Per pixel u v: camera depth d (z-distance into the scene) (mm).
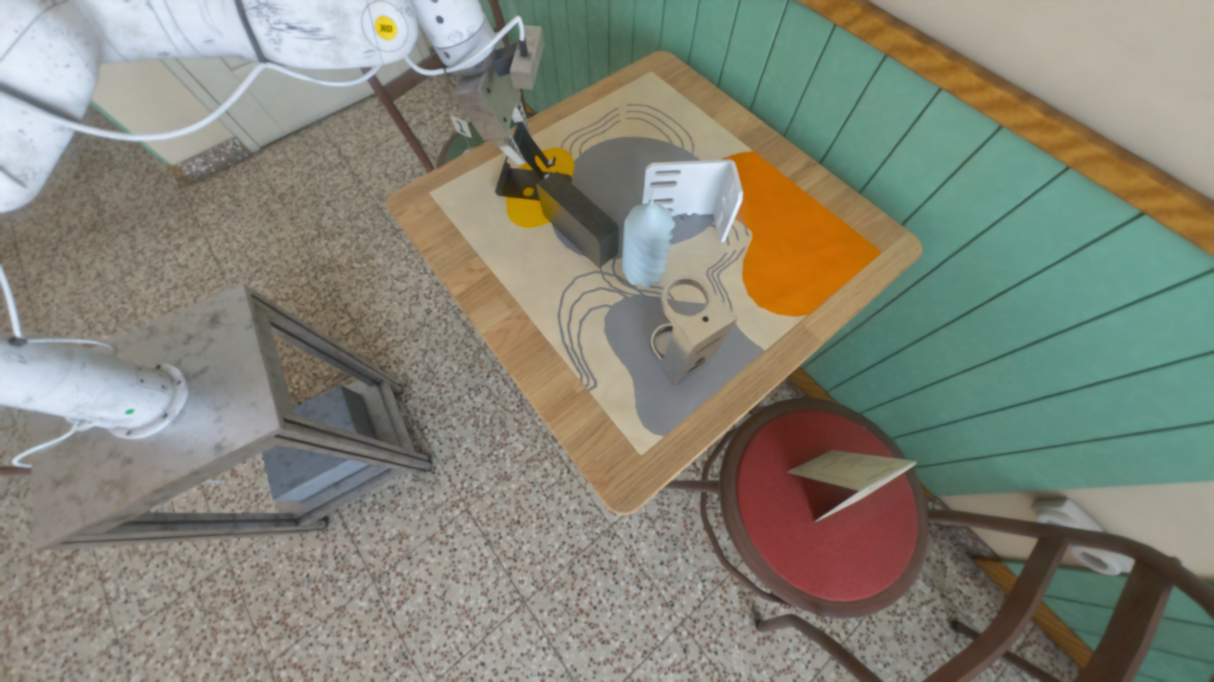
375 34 405
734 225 720
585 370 614
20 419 1326
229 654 1077
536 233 714
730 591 1134
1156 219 487
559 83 1445
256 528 948
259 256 1576
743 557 769
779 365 618
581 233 645
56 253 1585
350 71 1804
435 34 486
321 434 774
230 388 695
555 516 1211
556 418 587
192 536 821
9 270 1554
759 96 841
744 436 851
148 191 1707
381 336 1441
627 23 1015
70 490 630
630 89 860
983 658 549
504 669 1065
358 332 1448
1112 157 487
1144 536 746
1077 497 809
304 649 1082
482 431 1310
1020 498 922
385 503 1225
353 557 1168
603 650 1081
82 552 1172
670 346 532
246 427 669
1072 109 509
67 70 309
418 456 1187
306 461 1033
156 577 1148
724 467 831
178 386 686
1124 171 485
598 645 1086
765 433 846
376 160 1770
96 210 1668
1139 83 456
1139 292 549
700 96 852
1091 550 800
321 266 1557
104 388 586
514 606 1121
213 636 1093
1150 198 481
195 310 755
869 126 704
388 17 402
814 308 655
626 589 1136
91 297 1506
